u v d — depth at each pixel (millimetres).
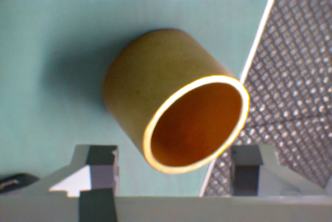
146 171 318
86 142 283
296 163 2245
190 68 243
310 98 2039
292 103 2003
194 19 271
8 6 221
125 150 300
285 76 1897
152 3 254
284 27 1756
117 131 289
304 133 2150
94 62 257
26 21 229
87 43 249
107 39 253
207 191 2058
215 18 277
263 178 199
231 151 211
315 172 2358
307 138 2180
